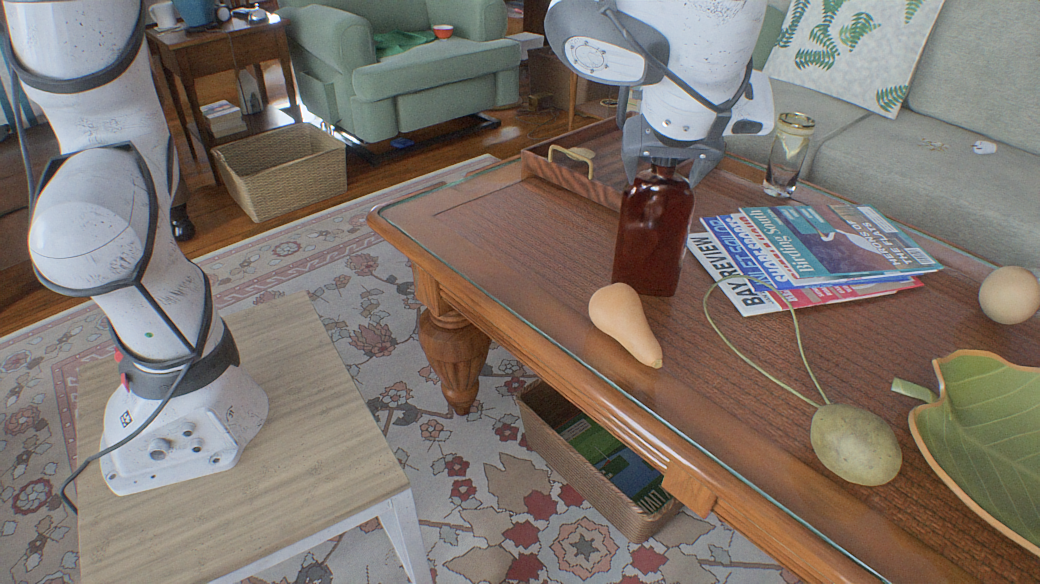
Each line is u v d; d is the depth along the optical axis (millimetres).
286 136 2210
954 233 1231
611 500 975
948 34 1517
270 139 2171
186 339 538
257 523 584
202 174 2302
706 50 415
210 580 539
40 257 400
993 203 1170
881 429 495
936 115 1622
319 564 961
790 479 539
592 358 683
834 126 1538
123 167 455
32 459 1101
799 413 613
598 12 409
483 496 1087
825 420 527
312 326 855
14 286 1640
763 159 1563
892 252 828
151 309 521
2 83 1522
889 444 489
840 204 1025
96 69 399
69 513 1004
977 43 1447
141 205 448
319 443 676
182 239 1838
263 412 703
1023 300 668
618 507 965
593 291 798
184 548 554
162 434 603
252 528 579
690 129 512
